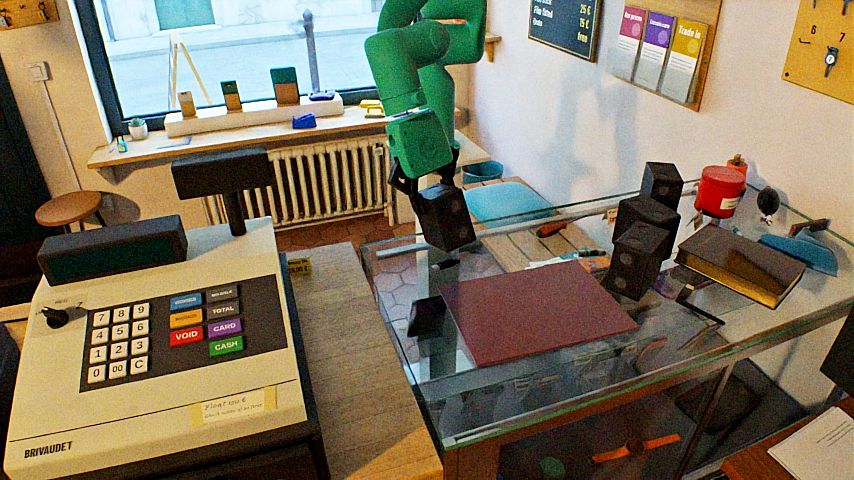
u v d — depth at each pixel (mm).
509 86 2418
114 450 494
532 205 2110
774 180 1192
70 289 625
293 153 2611
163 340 584
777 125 1156
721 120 1314
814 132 1067
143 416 518
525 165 2410
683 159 1473
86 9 2181
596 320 825
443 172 934
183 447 521
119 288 632
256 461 526
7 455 471
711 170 1108
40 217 2204
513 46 2310
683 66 1362
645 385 727
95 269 636
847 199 1019
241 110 2506
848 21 924
